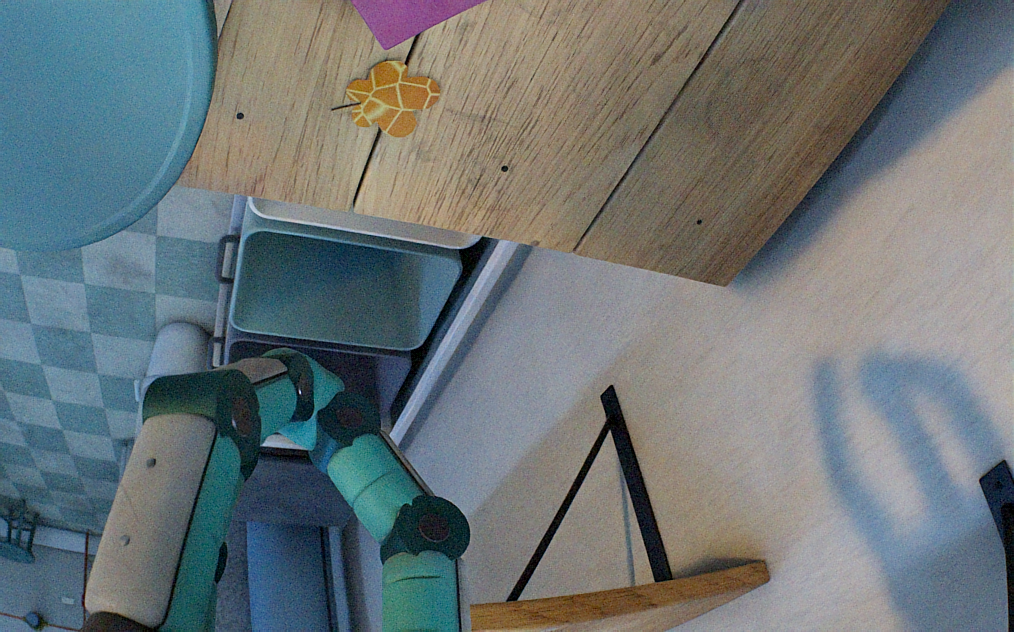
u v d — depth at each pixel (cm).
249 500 121.8
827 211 41.2
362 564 144.7
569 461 69.3
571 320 72.9
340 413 15.3
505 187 36.1
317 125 30.2
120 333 165.5
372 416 15.7
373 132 31.3
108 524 8.2
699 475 50.5
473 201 36.5
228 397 10.6
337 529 173.3
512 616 32.0
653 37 29.5
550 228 39.4
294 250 105.6
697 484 50.5
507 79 30.3
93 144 16.4
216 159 30.3
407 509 14.1
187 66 15.4
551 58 29.7
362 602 142.2
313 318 98.4
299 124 29.9
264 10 24.5
